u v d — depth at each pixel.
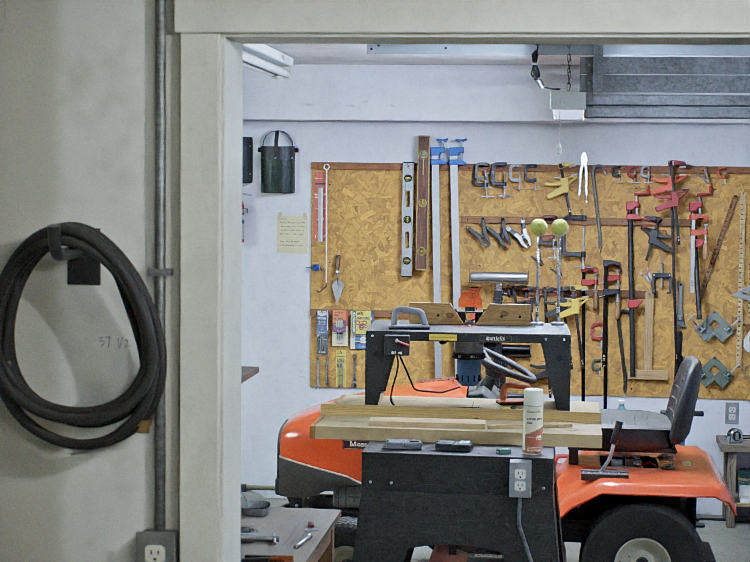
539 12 2.558
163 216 2.664
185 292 2.669
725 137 8.050
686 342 8.139
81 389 2.723
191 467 2.691
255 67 6.868
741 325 8.085
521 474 4.998
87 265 2.701
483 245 8.177
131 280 2.581
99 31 2.673
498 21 2.568
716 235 8.080
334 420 5.465
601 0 2.544
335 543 6.287
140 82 2.670
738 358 8.098
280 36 2.630
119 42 2.670
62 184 2.700
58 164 2.699
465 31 2.576
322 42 2.734
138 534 2.681
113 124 2.681
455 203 8.179
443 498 5.094
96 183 2.693
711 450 8.174
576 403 5.927
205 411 2.680
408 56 7.312
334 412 5.588
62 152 2.696
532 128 8.171
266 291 8.413
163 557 2.676
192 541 2.700
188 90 2.643
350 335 8.360
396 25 2.589
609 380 8.203
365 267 8.324
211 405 2.678
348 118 7.947
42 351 2.727
